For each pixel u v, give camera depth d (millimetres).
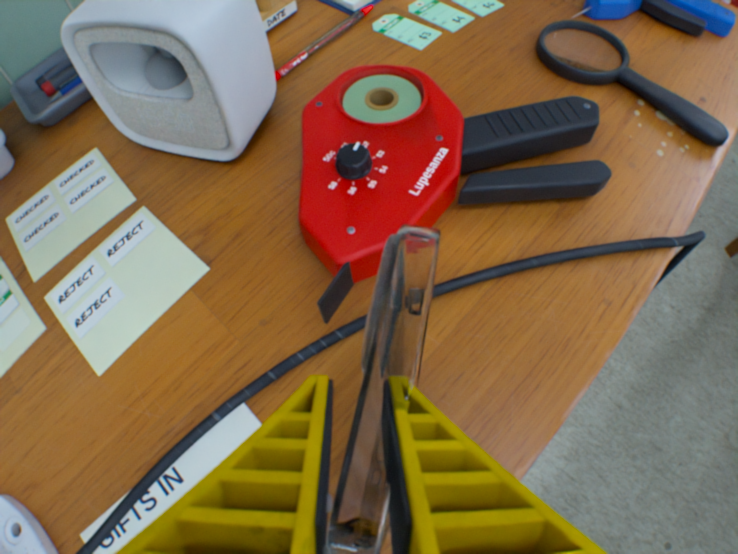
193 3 237
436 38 399
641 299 272
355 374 261
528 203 309
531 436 239
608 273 281
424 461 77
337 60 390
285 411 86
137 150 355
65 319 285
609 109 349
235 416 252
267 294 288
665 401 1088
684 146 329
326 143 299
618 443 1052
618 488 1002
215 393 260
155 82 289
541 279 282
